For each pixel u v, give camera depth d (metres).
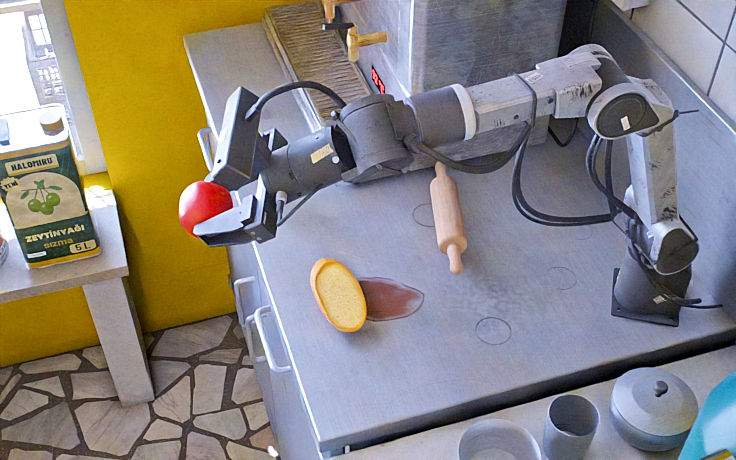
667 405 1.069
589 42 1.330
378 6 1.386
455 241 1.289
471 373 1.164
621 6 1.264
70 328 2.248
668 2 1.228
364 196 1.407
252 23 1.766
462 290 1.267
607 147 1.079
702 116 1.192
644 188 1.078
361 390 1.145
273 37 1.675
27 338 2.226
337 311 1.212
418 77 1.308
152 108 1.887
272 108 1.569
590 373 1.183
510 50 1.323
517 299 1.255
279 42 1.619
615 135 0.954
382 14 1.375
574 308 1.243
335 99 0.950
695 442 0.844
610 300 1.254
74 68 1.835
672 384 1.091
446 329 1.216
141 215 2.073
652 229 1.120
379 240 1.338
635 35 1.302
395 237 1.342
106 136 1.898
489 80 1.350
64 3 1.673
